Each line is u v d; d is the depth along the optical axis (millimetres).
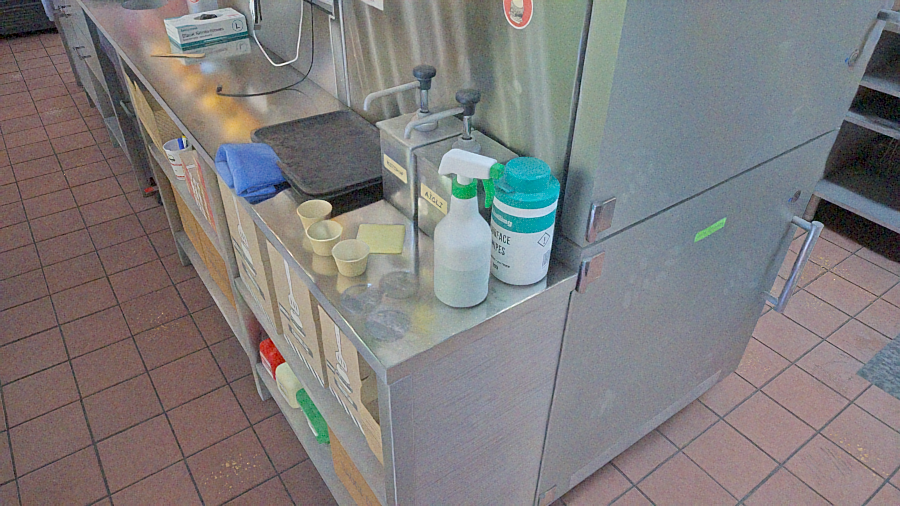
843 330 2239
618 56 823
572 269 1050
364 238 1100
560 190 1004
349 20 1402
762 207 1365
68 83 3956
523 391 1137
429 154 1029
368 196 1217
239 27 1959
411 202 1122
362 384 1156
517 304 972
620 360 1328
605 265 1083
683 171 1079
